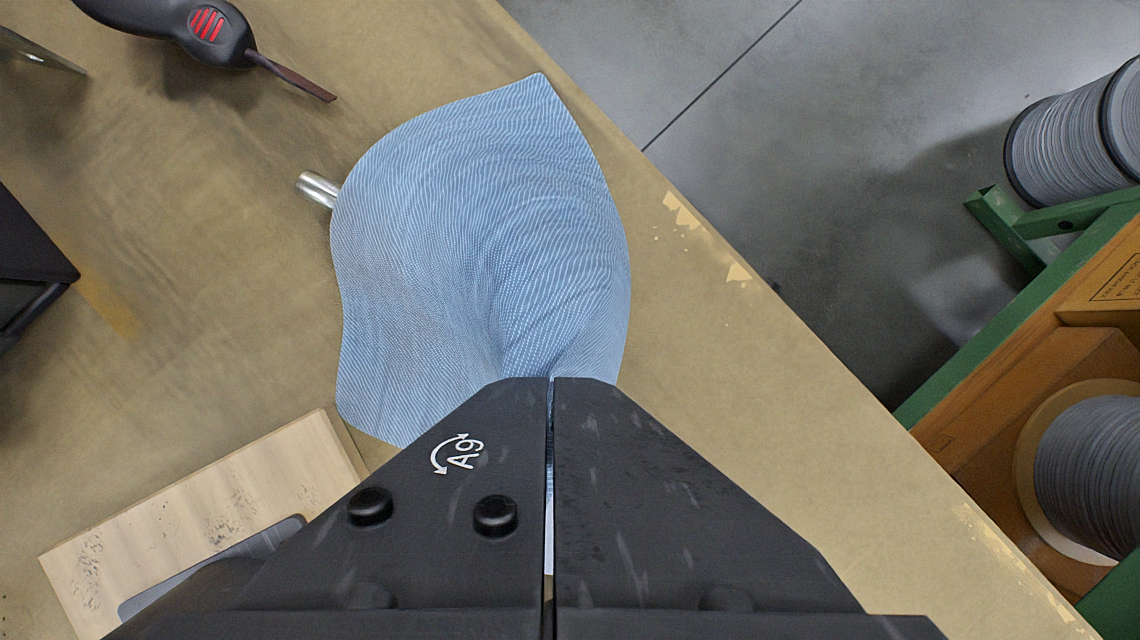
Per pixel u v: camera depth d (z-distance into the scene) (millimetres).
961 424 737
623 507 62
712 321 191
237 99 195
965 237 1053
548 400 105
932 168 1054
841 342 1059
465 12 193
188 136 196
